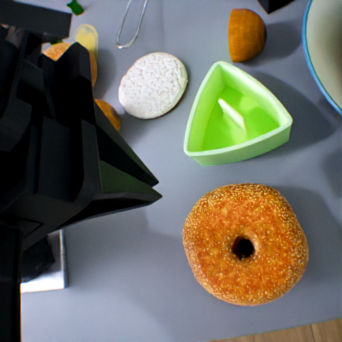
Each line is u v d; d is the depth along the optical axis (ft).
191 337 0.839
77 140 0.296
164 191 1.013
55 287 1.023
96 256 1.032
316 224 0.813
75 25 1.473
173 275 0.916
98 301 0.978
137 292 0.940
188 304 0.872
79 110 0.401
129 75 1.188
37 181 0.243
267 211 0.726
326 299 0.746
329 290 0.750
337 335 2.558
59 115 0.402
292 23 1.029
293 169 0.882
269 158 0.918
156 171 1.047
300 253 0.688
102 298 0.976
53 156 0.273
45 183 0.248
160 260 0.945
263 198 0.739
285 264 0.686
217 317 0.832
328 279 0.760
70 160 0.290
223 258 0.744
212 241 0.762
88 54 0.409
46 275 1.052
